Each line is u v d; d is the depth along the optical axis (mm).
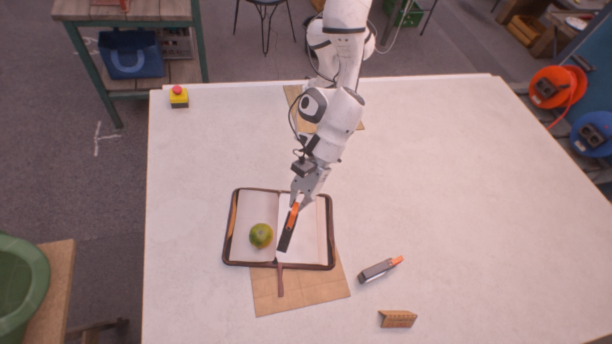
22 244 611
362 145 1336
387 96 1553
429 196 1236
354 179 1224
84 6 1481
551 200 1328
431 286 1024
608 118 1512
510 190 1323
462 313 989
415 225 1148
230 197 1093
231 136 1249
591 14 1992
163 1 1609
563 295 1081
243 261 962
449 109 1573
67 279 831
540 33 3704
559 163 1472
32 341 745
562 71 1678
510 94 1737
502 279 1079
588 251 1206
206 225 1020
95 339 1061
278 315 900
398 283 1011
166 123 1234
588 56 1740
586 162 1692
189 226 1009
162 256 942
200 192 1085
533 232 1216
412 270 1045
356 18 740
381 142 1364
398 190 1228
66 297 811
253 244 954
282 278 957
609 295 1110
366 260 1039
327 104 754
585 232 1257
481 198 1272
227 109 1330
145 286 888
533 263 1136
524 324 1000
